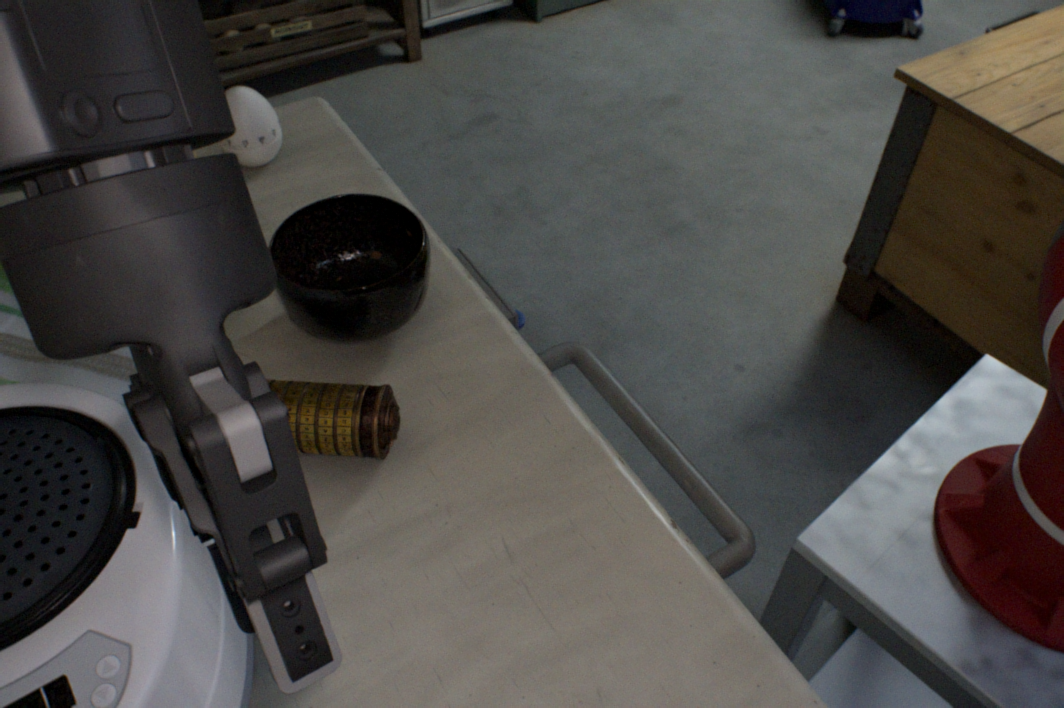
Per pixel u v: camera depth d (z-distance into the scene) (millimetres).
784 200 2228
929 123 1567
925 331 1913
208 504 266
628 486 599
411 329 700
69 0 223
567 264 2052
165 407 267
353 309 623
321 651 280
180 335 251
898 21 2900
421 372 668
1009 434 852
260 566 251
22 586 403
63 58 219
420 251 644
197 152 864
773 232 2140
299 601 276
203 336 254
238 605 326
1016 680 685
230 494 236
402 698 499
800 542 768
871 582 742
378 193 821
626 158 2348
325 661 282
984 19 2916
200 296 253
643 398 1774
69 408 481
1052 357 514
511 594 543
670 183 2273
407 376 665
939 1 3003
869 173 2312
